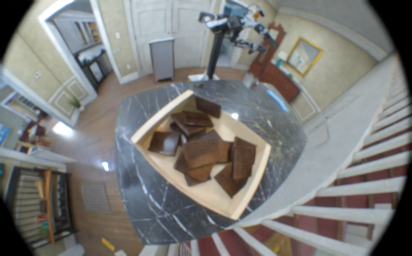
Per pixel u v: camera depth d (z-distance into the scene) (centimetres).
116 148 28.7
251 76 55.1
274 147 40.2
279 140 43.1
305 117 132.5
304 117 135.6
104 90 136.7
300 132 52.4
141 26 64.7
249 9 59.6
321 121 57.8
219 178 21.1
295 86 115.7
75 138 64.6
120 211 48.3
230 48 293.2
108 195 53.1
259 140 26.5
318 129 52.8
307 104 117.9
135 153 30.0
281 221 22.1
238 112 47.4
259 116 49.1
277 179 31.3
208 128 31.8
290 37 71.1
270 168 34.1
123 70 124.5
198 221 21.1
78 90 67.0
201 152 23.4
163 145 24.1
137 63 130.5
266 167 34.2
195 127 26.5
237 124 28.5
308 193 13.7
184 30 107.2
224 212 16.7
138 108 40.2
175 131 27.2
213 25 26.9
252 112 49.5
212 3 54.5
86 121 89.3
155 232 15.3
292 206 16.1
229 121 30.0
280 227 11.0
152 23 69.2
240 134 30.9
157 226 17.2
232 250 23.6
